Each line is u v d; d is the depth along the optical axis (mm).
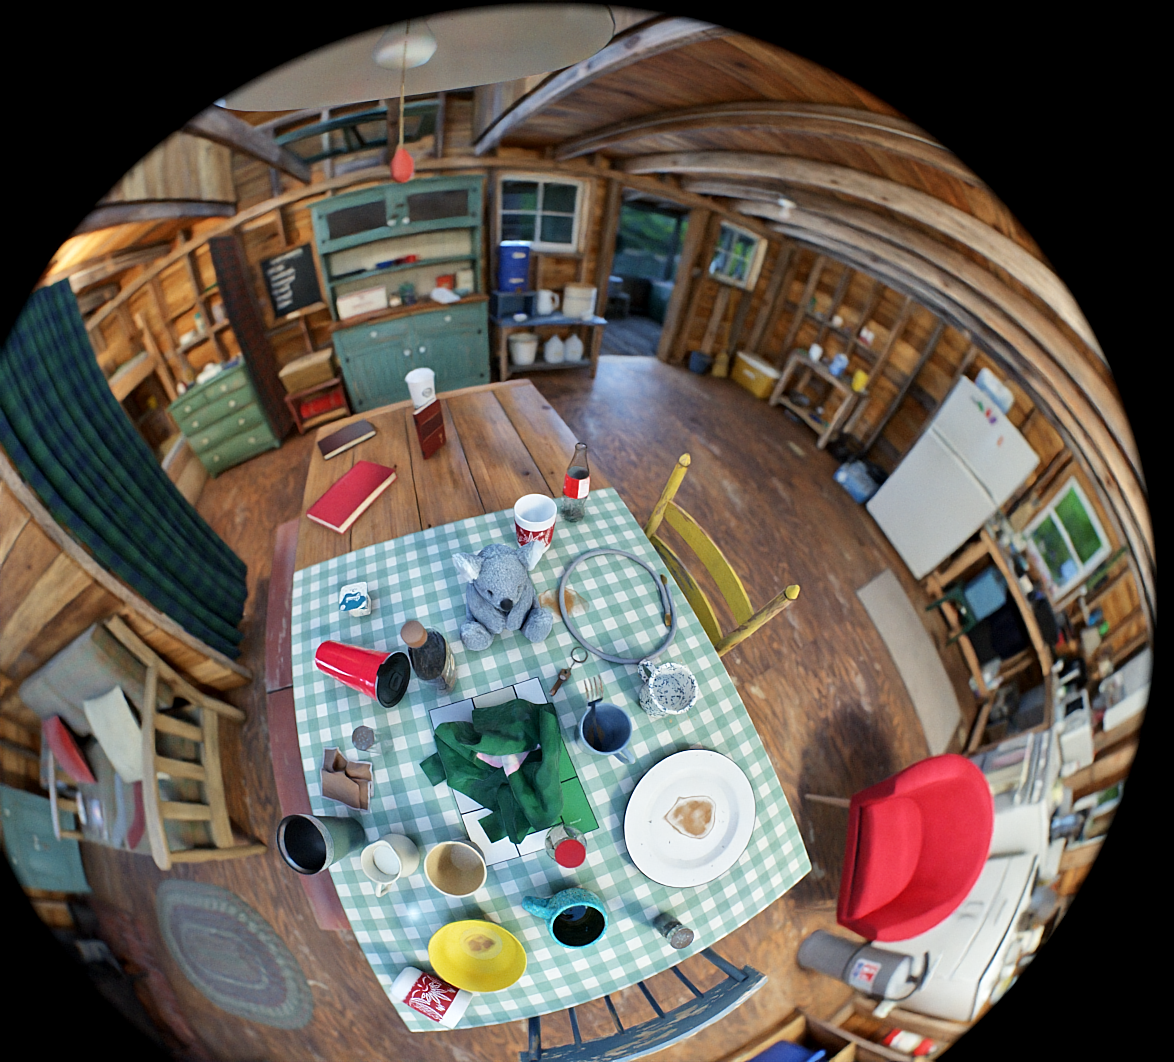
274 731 751
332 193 804
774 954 709
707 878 414
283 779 687
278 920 675
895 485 1830
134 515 565
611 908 405
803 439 2735
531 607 653
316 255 1192
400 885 399
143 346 830
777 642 1514
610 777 527
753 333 3084
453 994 263
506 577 515
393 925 355
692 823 481
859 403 2347
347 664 508
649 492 1977
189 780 656
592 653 641
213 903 592
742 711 593
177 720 695
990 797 361
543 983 319
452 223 1279
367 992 579
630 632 668
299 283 1323
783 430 2750
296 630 614
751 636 1523
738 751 552
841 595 1710
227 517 1727
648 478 2046
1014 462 656
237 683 1159
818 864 931
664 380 2949
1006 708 949
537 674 614
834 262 1569
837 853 944
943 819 531
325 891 546
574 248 1929
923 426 1677
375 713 550
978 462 977
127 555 547
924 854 530
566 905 348
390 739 530
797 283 2186
